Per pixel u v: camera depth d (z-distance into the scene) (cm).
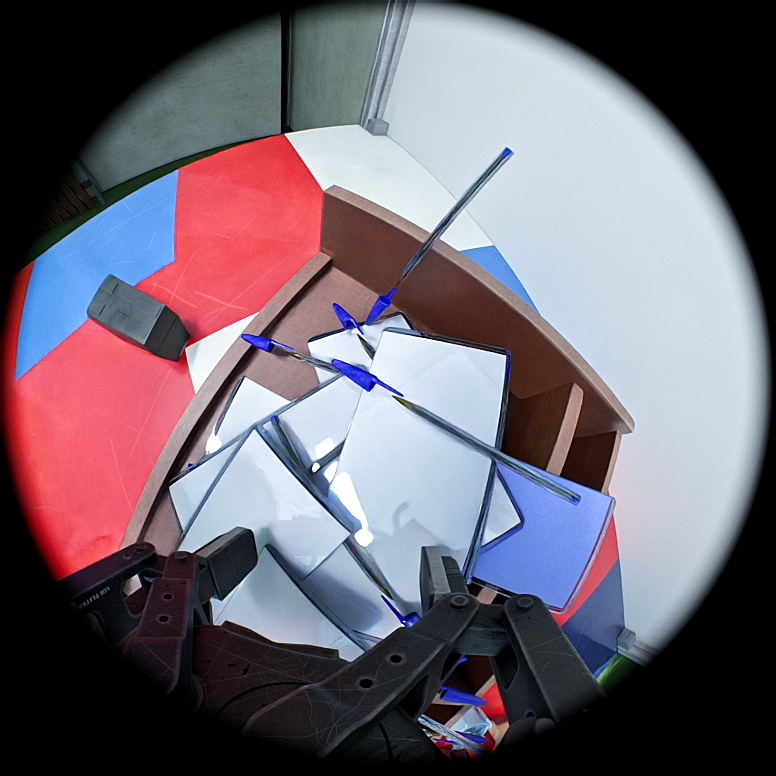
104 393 21.0
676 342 17.3
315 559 10.4
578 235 24.7
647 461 24.6
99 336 22.0
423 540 10.9
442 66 21.3
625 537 29.3
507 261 38.4
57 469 15.6
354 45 51.9
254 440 12.8
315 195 34.4
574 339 33.0
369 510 11.8
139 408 22.2
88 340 21.3
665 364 19.6
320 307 20.0
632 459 27.5
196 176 31.6
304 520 11.1
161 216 28.2
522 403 21.0
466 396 13.6
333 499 12.2
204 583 6.1
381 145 42.2
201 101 94.1
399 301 20.5
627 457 28.4
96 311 17.1
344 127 42.7
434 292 17.4
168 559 5.6
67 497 15.3
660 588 20.0
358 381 13.8
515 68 14.4
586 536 10.4
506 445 19.5
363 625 9.1
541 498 12.7
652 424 23.2
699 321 13.5
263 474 12.2
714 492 13.4
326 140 39.7
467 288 15.4
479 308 16.2
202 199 30.5
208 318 26.8
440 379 14.1
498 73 16.6
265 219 31.6
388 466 12.6
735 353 10.2
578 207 22.3
